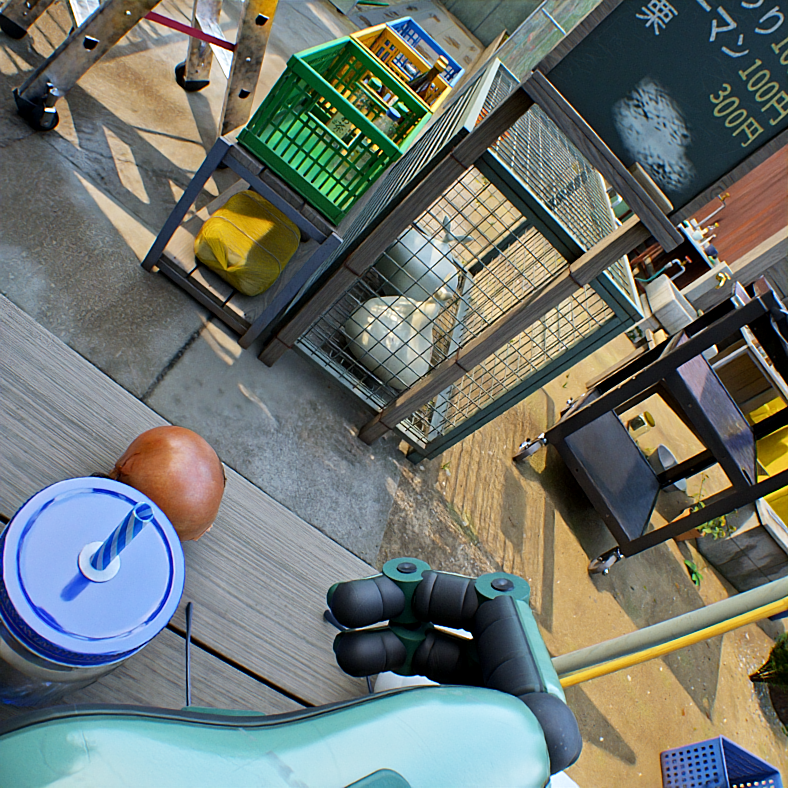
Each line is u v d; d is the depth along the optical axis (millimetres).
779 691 2738
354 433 1661
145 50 1964
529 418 2433
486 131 1072
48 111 1377
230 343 1516
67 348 399
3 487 322
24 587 187
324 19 3537
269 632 393
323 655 412
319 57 1237
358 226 1649
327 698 394
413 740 75
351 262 1316
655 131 988
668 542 2794
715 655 2527
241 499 437
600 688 1804
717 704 2300
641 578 2395
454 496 1818
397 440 1773
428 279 1886
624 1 869
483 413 1572
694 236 4394
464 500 1841
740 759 1816
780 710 2695
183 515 332
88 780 55
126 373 1253
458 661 134
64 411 374
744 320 1652
